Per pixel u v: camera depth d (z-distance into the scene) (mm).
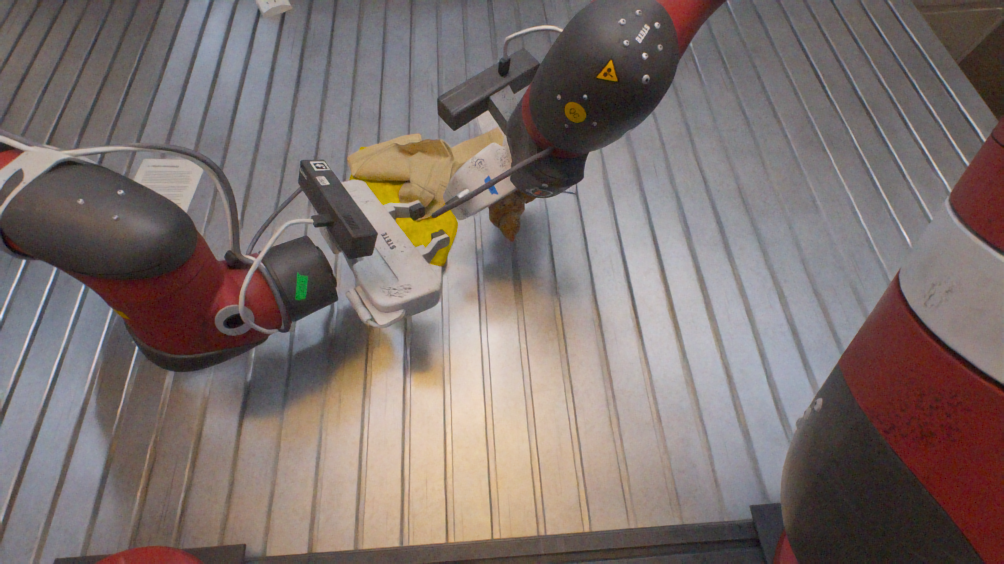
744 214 705
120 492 552
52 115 824
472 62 862
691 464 553
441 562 481
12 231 310
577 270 669
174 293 363
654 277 662
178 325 388
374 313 476
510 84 499
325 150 777
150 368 618
